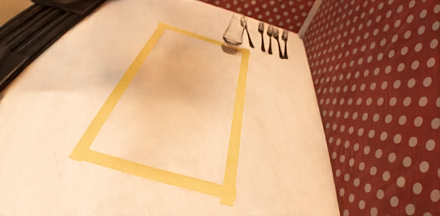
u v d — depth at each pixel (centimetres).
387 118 42.3
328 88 67.9
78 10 66.0
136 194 40.1
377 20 52.1
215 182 45.6
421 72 36.6
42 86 49.4
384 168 39.7
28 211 33.2
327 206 48.3
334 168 54.7
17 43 53.0
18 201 33.6
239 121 58.0
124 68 59.9
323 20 83.4
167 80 61.1
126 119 49.8
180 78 62.9
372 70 50.2
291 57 86.6
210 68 69.3
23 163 37.7
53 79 51.6
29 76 50.2
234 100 62.7
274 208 45.1
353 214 43.9
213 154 49.7
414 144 34.7
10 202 33.1
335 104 62.0
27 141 40.5
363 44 55.9
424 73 35.9
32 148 40.0
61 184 37.6
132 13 78.7
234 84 67.2
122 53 63.6
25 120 43.1
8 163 36.9
